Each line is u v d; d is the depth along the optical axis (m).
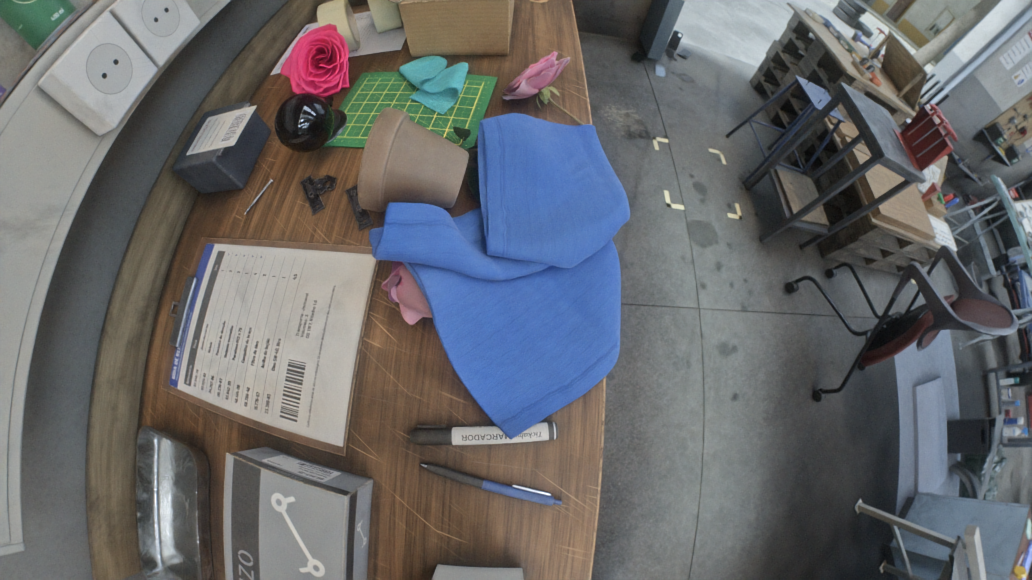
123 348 0.257
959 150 1.335
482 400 0.280
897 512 0.822
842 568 0.780
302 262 0.336
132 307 0.274
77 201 0.142
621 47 1.833
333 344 0.307
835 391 0.975
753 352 1.183
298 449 0.275
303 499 0.207
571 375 0.292
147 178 0.284
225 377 0.292
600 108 1.603
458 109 0.409
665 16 1.425
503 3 0.362
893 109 0.927
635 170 1.466
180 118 0.316
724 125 1.612
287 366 0.298
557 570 0.241
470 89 0.423
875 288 1.278
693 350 1.192
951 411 0.963
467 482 0.263
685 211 1.397
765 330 1.213
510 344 0.289
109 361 0.233
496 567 0.243
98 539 0.150
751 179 1.399
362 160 0.260
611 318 0.318
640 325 1.227
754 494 0.986
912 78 0.767
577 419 0.290
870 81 0.882
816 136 1.261
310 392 0.291
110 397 0.227
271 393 0.289
